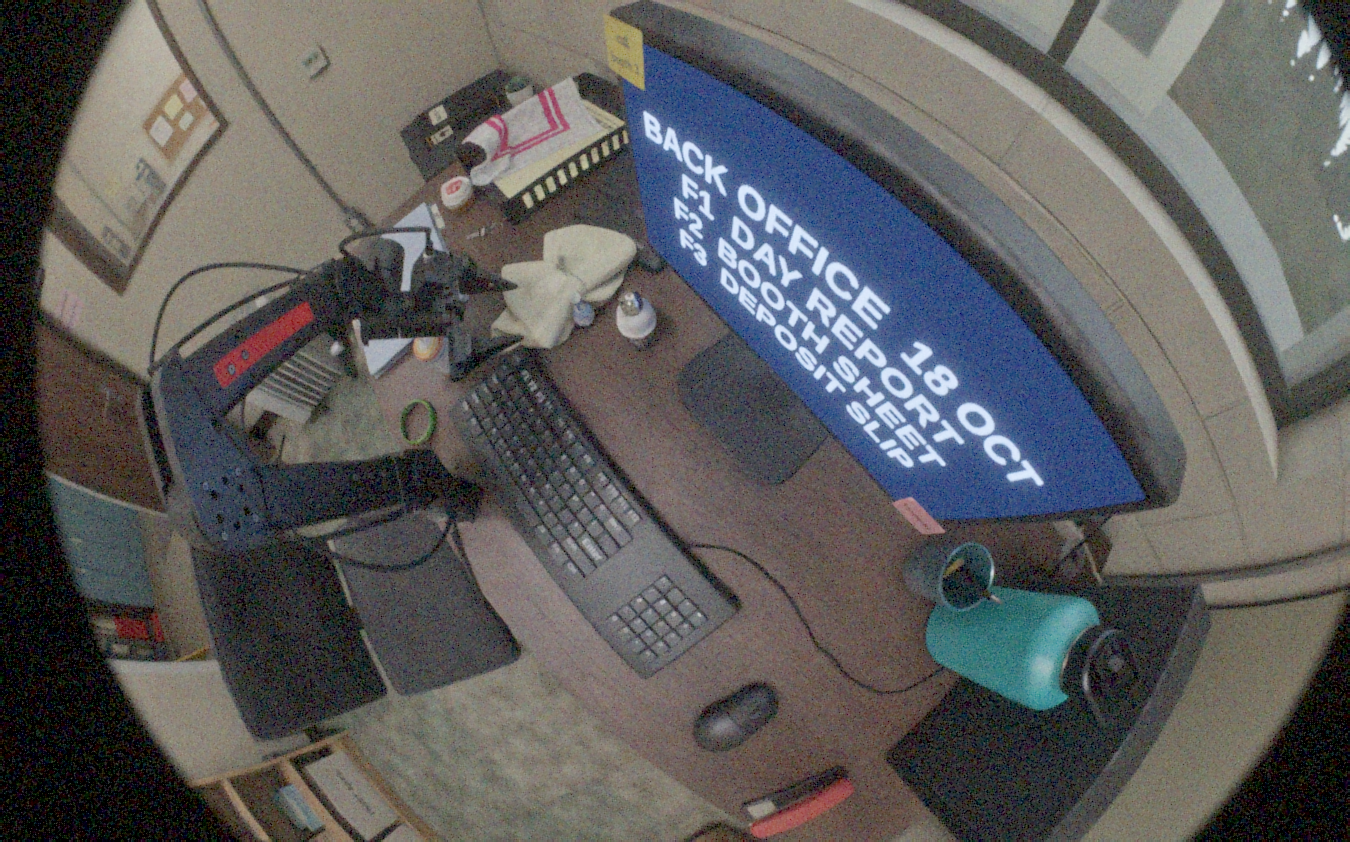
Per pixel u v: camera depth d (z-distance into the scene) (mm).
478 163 667
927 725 307
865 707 343
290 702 199
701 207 295
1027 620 236
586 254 566
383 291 316
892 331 209
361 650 473
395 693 752
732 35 178
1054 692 168
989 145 304
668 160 285
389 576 590
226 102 332
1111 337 112
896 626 388
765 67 163
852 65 358
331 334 1240
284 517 140
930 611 393
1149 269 220
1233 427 161
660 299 553
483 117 956
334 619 457
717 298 392
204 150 338
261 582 320
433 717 743
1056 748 134
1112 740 88
